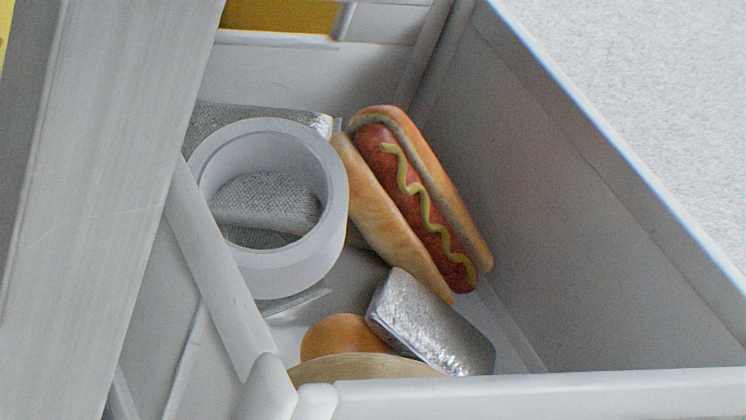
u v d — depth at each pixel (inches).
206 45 12.58
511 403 23.78
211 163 32.13
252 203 33.50
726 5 92.70
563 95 32.58
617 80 80.79
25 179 13.24
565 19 85.81
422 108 38.48
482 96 35.79
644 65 83.06
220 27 56.86
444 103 37.49
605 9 88.20
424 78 38.36
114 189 13.52
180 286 26.90
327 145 31.65
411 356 30.25
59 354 14.98
